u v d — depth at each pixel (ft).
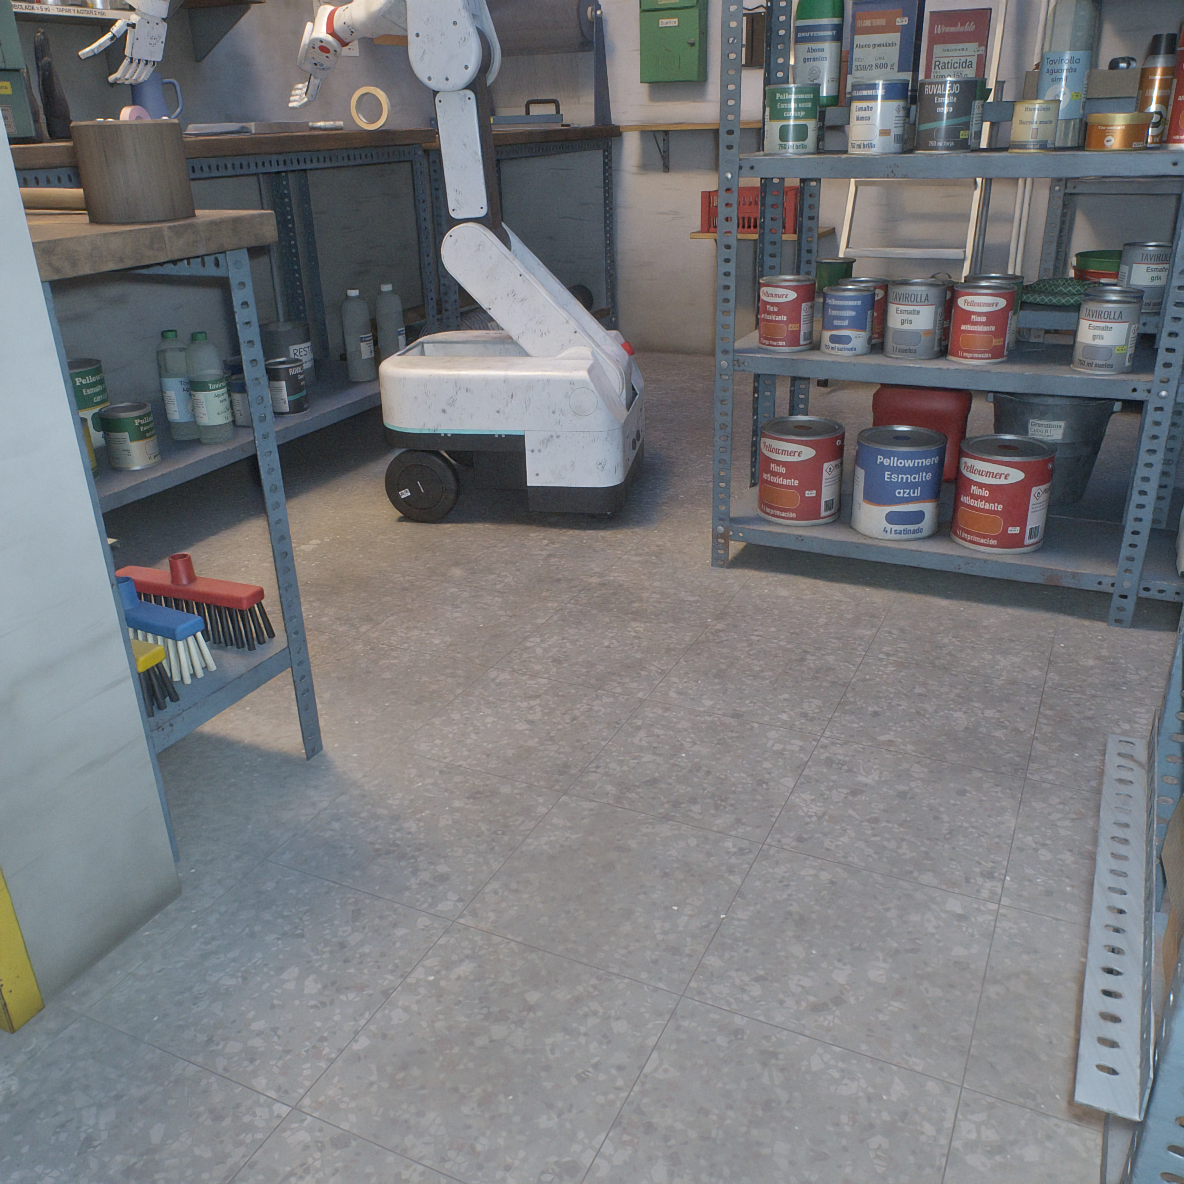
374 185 12.339
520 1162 3.342
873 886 4.473
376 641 6.725
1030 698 5.840
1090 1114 3.438
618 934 4.257
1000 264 12.304
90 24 8.657
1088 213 11.732
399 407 8.276
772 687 6.038
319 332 11.777
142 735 4.226
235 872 4.684
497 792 5.179
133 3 7.463
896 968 4.044
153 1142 3.448
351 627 6.922
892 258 12.787
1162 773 3.616
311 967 4.142
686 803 5.050
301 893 4.542
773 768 5.296
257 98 10.544
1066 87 6.159
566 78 13.669
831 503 7.433
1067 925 4.227
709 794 5.111
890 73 6.987
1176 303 6.645
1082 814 4.880
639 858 4.688
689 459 10.043
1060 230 11.848
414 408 8.225
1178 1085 2.191
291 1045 3.794
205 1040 3.827
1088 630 6.566
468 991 4.003
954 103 6.053
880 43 6.949
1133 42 10.984
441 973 4.092
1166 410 6.025
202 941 4.293
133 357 9.695
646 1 12.614
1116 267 10.573
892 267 12.826
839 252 11.868
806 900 4.407
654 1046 3.741
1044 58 6.198
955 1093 3.526
